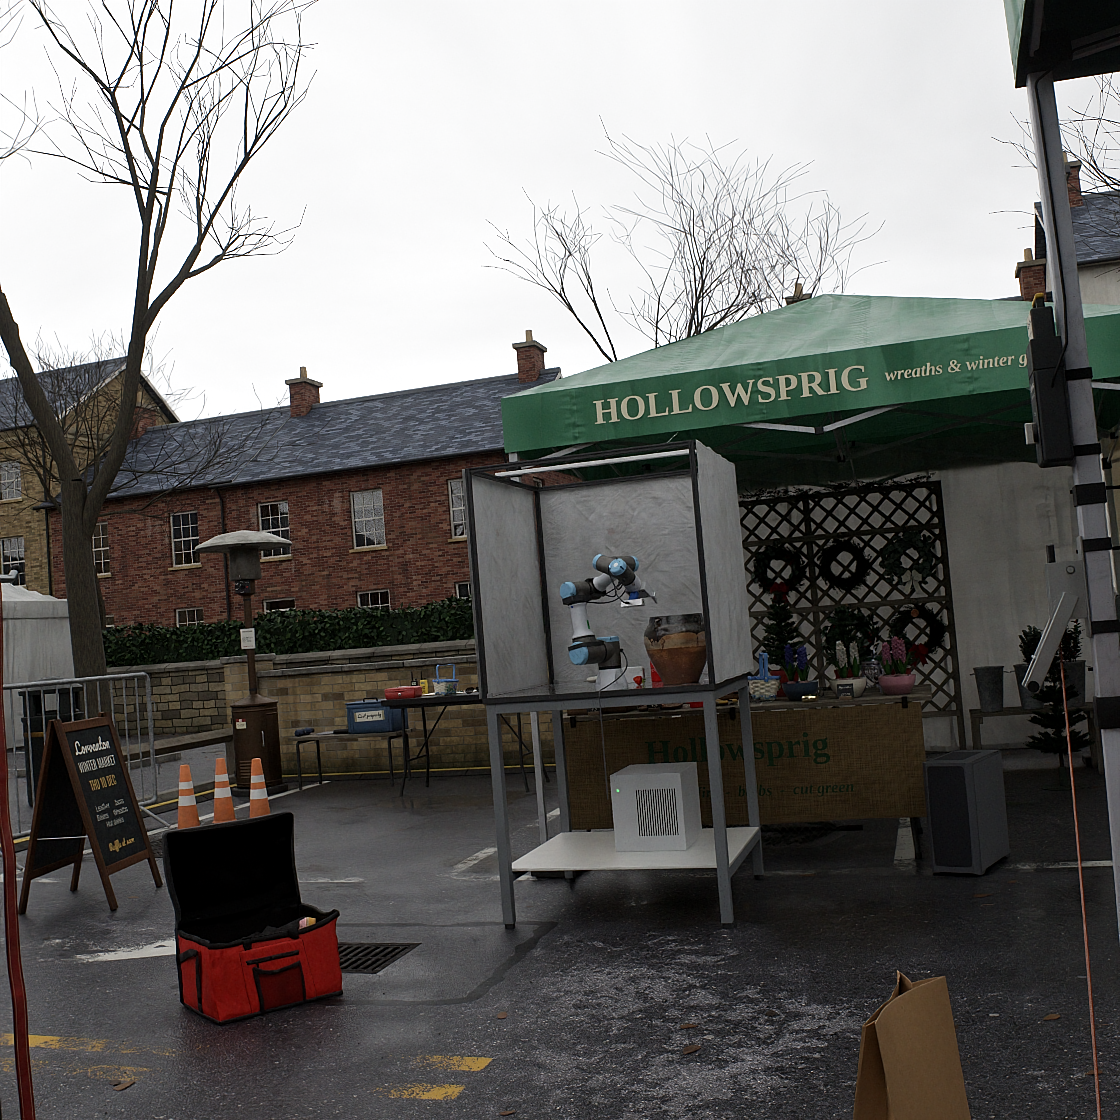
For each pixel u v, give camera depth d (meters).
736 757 5.502
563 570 5.560
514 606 5.218
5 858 1.603
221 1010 3.702
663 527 5.423
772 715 5.462
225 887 4.062
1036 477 7.854
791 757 5.424
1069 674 7.346
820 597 8.121
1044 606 7.806
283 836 4.224
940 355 5.191
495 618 4.982
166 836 3.977
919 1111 2.211
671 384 5.550
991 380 5.121
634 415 5.598
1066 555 7.782
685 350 6.177
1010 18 1.730
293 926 4.118
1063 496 7.801
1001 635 7.876
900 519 8.103
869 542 8.034
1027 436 1.753
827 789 5.372
